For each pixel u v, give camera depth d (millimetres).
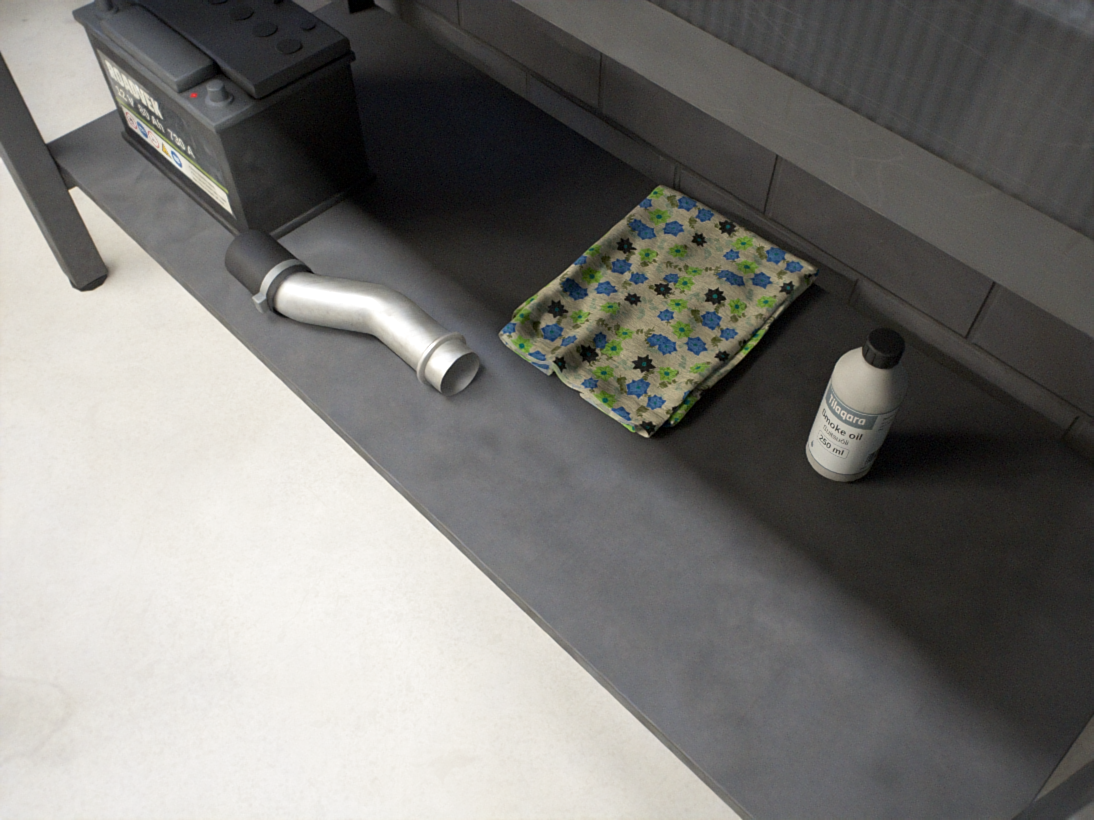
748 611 861
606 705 1016
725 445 964
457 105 1275
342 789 967
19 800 961
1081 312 254
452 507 923
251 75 1000
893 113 206
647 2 301
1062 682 823
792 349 1035
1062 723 803
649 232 1124
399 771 977
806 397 998
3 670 1039
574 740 995
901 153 266
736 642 844
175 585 1096
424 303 1073
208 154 1047
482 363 1024
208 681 1032
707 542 901
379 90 1294
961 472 945
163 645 1055
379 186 1184
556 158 1214
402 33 1369
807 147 288
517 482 939
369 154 1219
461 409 989
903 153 265
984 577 880
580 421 981
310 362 1025
